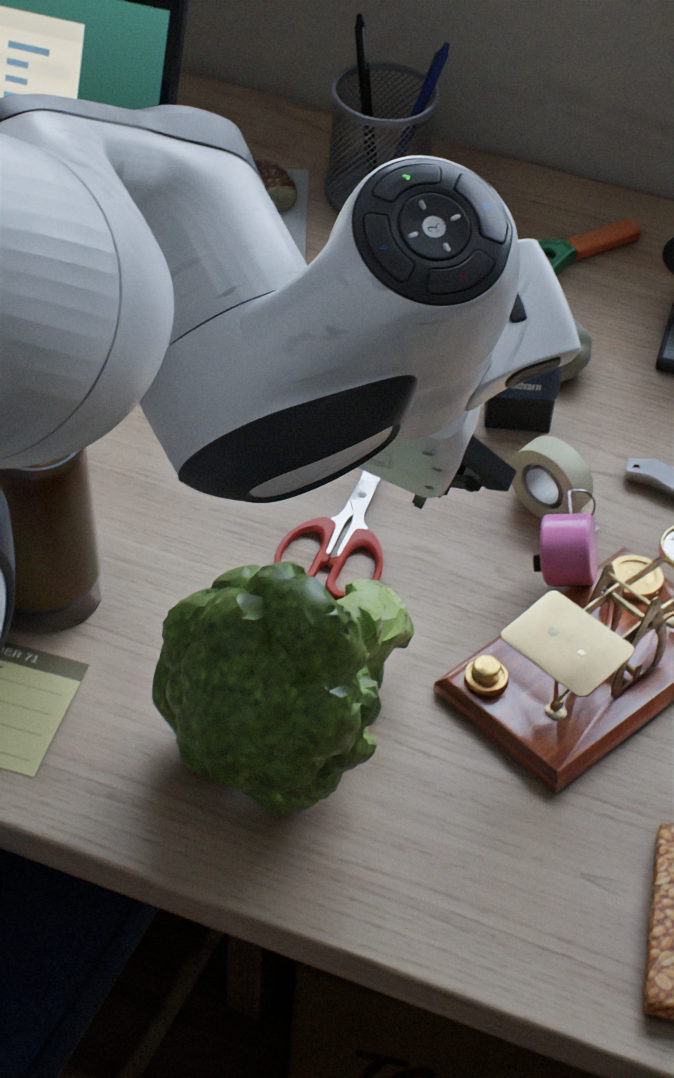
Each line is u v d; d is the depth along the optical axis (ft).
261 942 3.892
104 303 2.230
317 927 3.848
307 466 3.046
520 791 4.099
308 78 5.856
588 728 4.165
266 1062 6.328
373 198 2.940
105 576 4.473
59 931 4.784
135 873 3.921
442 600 4.466
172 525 4.595
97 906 4.846
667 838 3.974
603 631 4.066
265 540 4.574
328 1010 5.824
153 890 3.926
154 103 4.926
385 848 3.985
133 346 2.312
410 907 3.890
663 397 4.986
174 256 3.019
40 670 4.265
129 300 2.288
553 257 5.344
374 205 2.935
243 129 5.733
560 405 4.948
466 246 2.942
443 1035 5.745
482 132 5.743
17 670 4.262
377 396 3.011
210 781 4.083
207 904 3.886
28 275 2.093
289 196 5.442
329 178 5.549
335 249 2.942
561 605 4.112
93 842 3.965
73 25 4.916
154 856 3.947
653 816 4.070
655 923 3.833
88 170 2.395
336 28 5.722
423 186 2.958
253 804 4.047
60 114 2.650
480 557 4.566
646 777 4.140
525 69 5.573
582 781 4.125
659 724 4.241
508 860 3.978
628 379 5.029
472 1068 5.804
